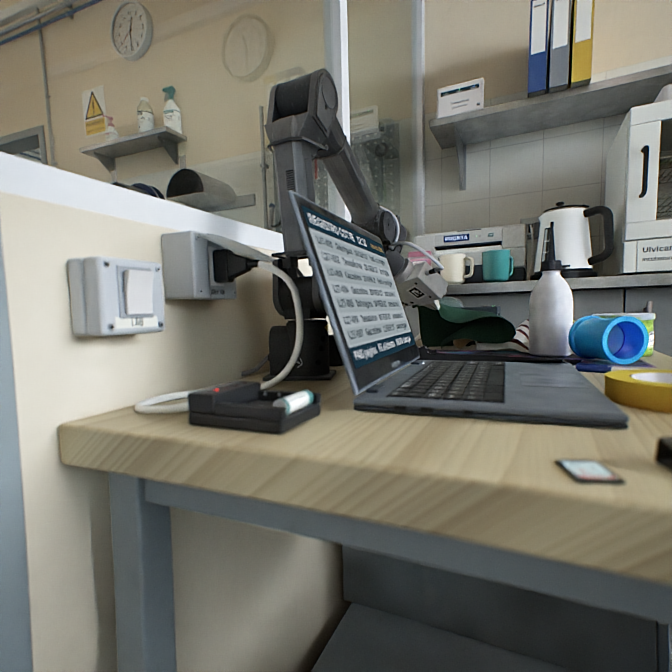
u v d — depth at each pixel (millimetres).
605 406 366
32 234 393
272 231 811
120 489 417
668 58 1551
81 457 398
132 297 425
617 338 740
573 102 1501
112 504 423
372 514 279
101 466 387
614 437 322
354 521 322
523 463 272
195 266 507
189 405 384
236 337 657
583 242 1254
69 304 423
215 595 620
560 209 1267
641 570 219
